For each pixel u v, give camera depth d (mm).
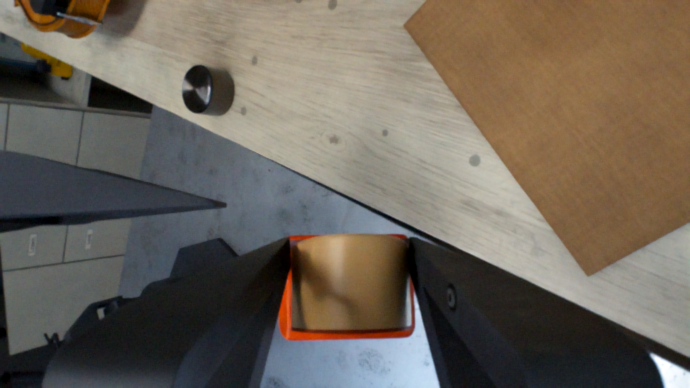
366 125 381
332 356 558
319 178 412
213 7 484
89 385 70
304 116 419
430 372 484
